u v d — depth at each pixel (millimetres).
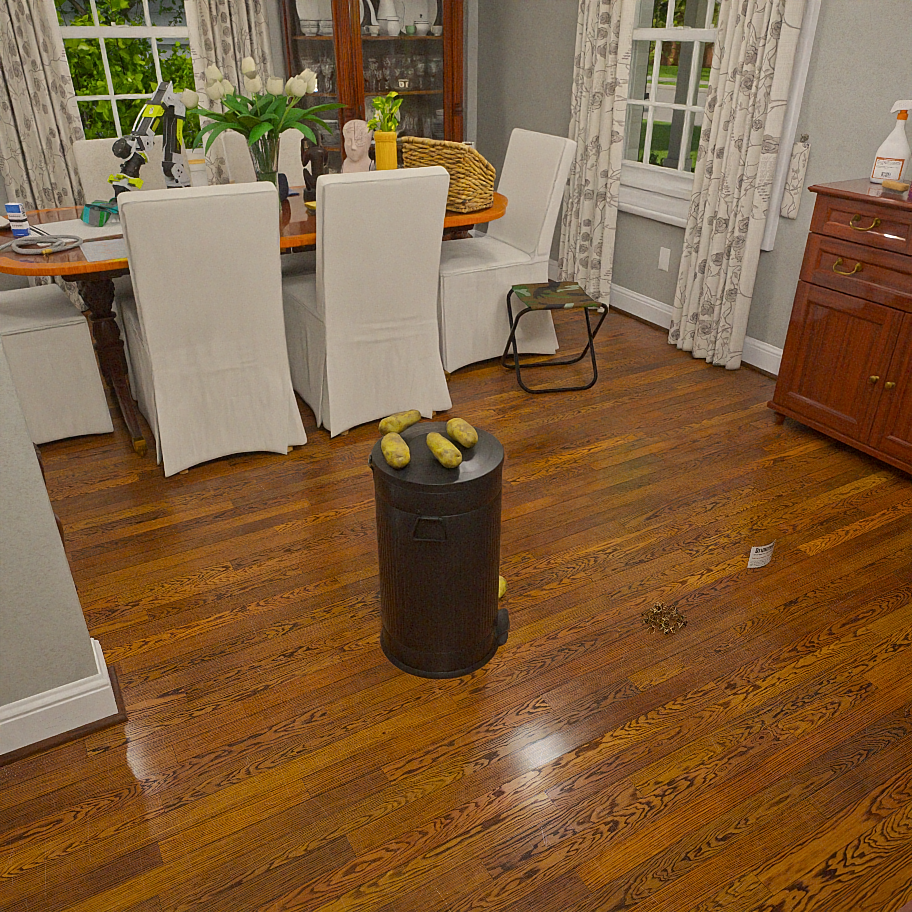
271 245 2561
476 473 1718
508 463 2901
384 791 1660
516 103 4829
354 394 3048
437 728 1809
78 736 1777
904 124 2670
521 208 3672
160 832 1575
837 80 3028
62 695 1736
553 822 1597
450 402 3246
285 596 2224
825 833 1577
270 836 1568
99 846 1548
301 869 1507
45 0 3740
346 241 2710
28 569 1589
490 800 1642
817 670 1975
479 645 1954
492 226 3892
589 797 1649
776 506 2647
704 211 3573
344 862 1519
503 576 2307
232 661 1997
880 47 2858
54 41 3823
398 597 1873
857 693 1907
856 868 1511
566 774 1699
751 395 3438
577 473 2837
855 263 2698
